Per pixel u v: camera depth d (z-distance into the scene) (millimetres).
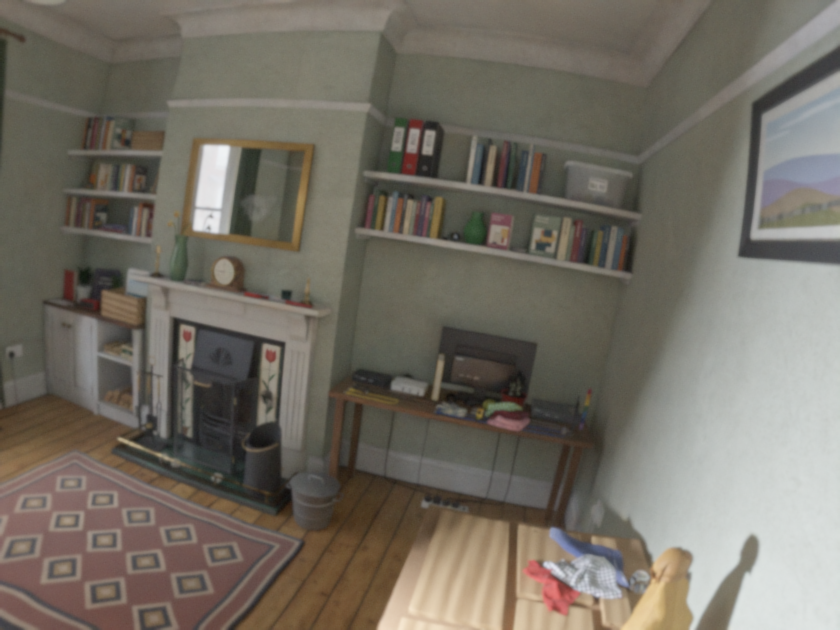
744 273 1207
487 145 2928
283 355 2937
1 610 1456
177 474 2740
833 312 753
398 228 2853
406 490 3180
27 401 3162
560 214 2902
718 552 1005
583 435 2575
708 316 1443
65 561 1770
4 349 2927
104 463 2688
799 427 806
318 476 2675
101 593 1661
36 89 2757
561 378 3031
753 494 925
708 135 1586
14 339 3012
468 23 2634
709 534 1086
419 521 2829
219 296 2785
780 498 810
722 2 1414
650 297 2193
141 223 3174
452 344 2928
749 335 1126
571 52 2688
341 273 2831
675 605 851
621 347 2617
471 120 2924
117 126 3174
